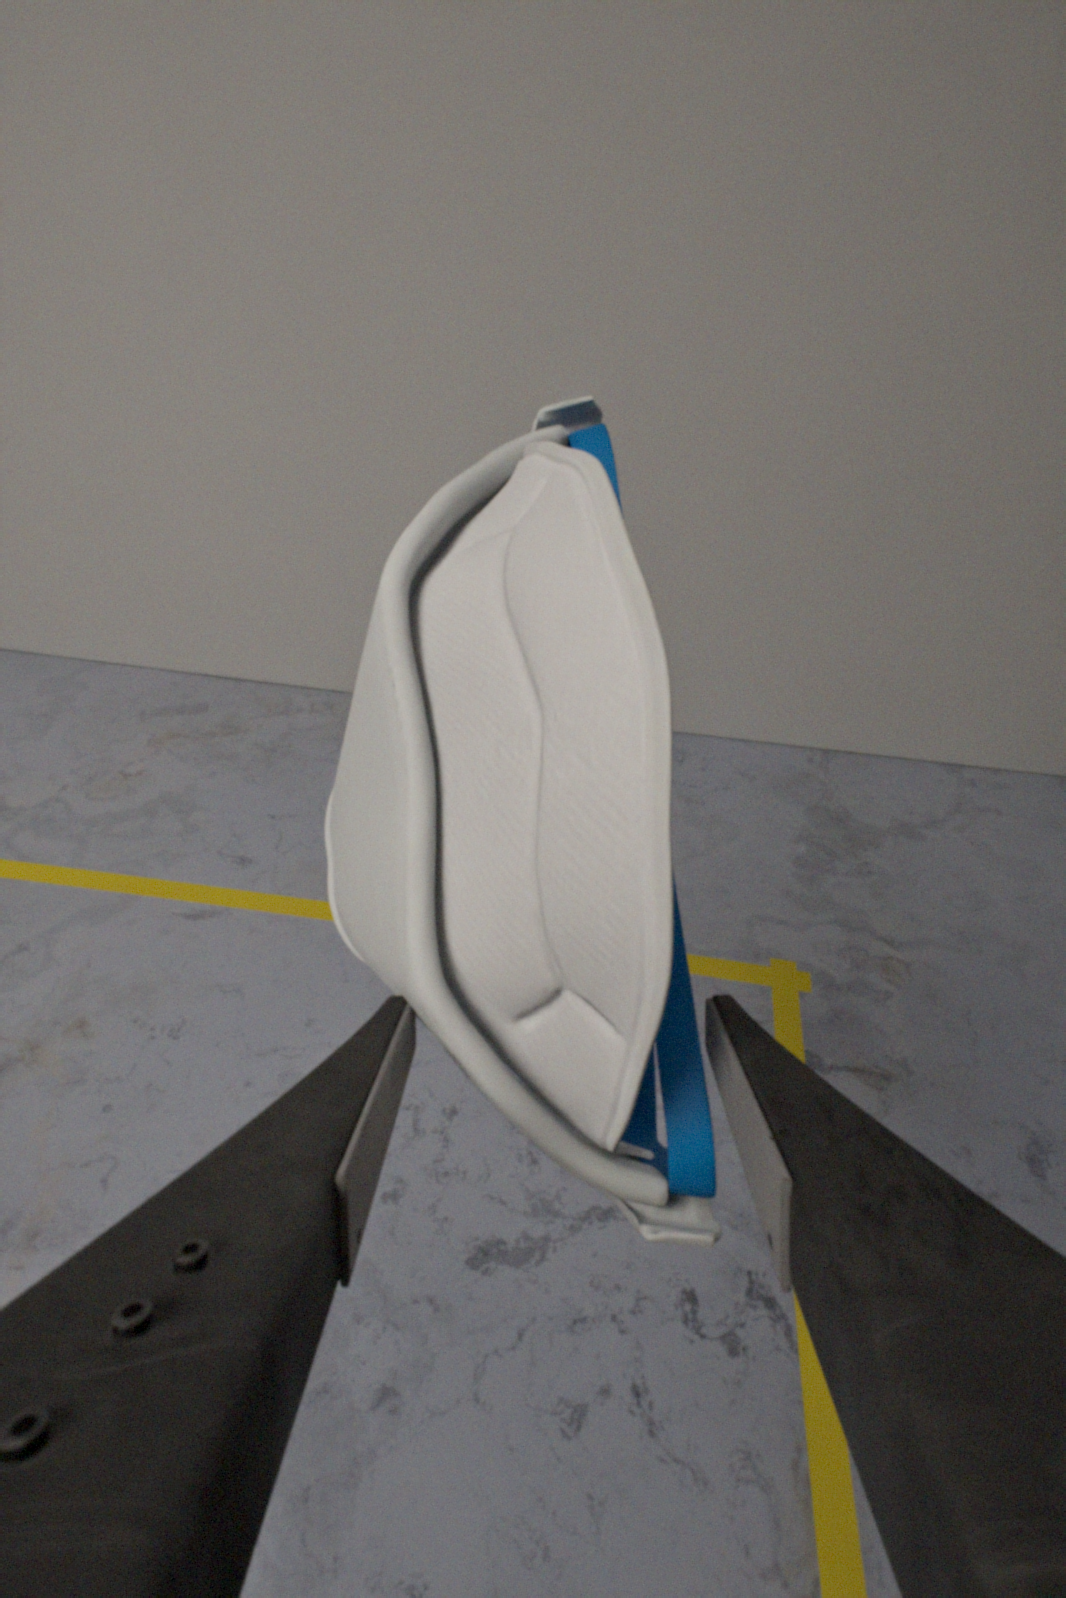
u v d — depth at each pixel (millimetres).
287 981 527
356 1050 144
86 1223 424
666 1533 348
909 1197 106
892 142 489
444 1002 147
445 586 161
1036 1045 511
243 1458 82
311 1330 102
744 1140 132
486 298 560
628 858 122
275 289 578
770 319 542
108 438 658
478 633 148
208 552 699
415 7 489
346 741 201
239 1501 81
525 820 136
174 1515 73
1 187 575
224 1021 506
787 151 497
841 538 612
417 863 151
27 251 593
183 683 762
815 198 506
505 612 145
